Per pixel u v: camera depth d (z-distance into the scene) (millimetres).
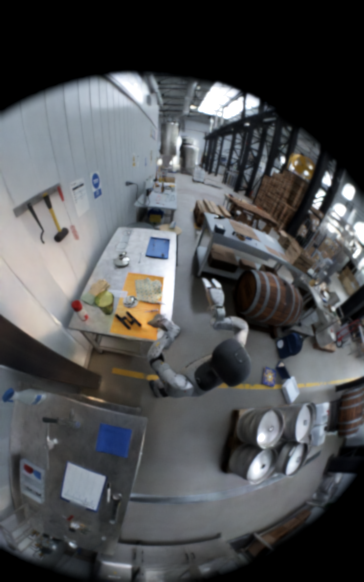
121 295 1110
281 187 2301
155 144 2228
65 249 858
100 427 613
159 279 1177
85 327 1002
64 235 692
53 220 592
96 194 948
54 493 406
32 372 539
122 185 1396
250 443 967
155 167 3250
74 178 606
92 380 1352
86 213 940
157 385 920
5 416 486
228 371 346
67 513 336
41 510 302
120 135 695
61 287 934
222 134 4874
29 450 521
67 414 641
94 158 645
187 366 581
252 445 957
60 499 389
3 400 412
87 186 782
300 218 2163
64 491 424
